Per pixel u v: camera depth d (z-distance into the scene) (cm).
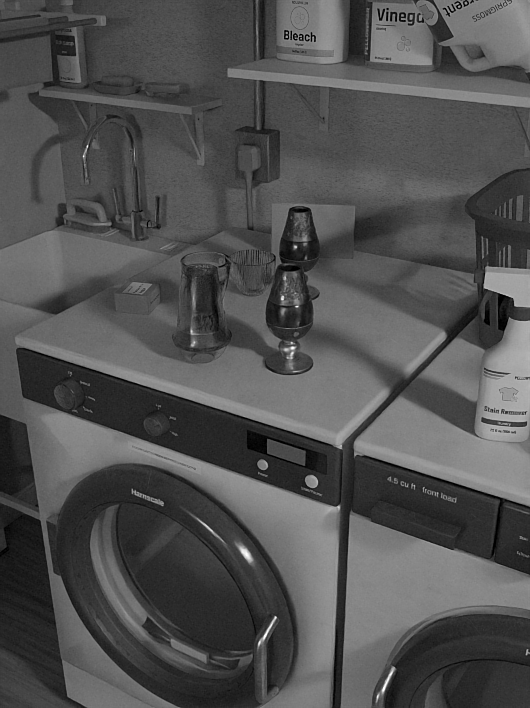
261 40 207.7
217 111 224.3
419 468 128.3
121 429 159.6
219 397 144.7
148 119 236.8
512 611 130.6
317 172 215.9
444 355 157.5
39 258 254.3
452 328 169.3
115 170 249.8
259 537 152.0
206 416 146.9
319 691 159.3
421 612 139.0
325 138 211.2
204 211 238.8
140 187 247.4
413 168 202.3
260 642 148.4
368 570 141.5
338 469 136.6
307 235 174.1
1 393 226.3
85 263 254.2
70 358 159.8
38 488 181.2
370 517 136.5
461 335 164.8
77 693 205.4
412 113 197.4
